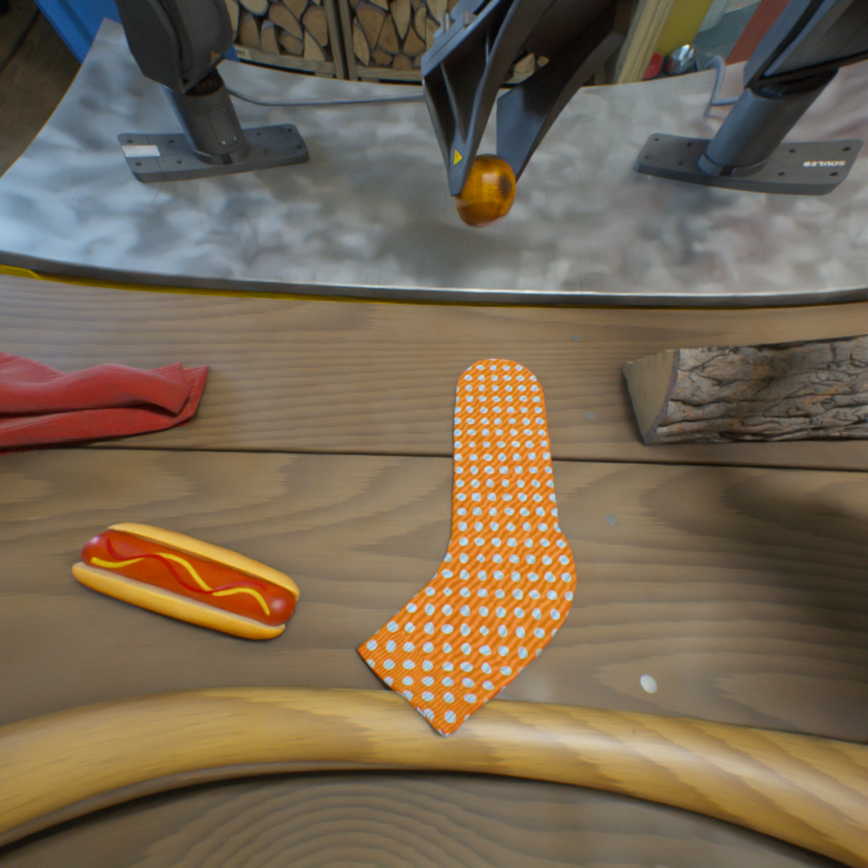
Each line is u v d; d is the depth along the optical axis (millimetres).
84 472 371
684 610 326
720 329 470
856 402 366
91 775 260
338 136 629
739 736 274
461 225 538
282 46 2482
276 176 577
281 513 356
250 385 420
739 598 332
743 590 335
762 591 336
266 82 685
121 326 453
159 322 457
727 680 307
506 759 260
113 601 322
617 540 351
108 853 268
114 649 308
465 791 272
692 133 637
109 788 262
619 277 495
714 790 260
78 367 425
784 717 301
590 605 326
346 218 539
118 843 269
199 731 263
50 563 336
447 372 434
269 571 306
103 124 599
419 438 395
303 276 485
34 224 503
